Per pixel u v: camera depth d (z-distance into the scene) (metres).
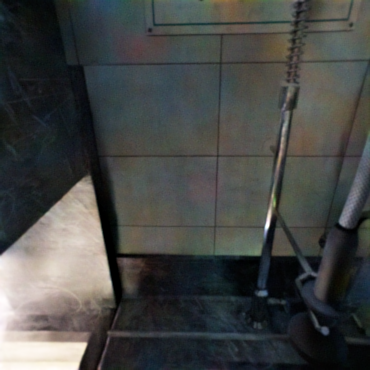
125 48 0.516
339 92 0.535
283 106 0.451
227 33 0.487
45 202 0.401
